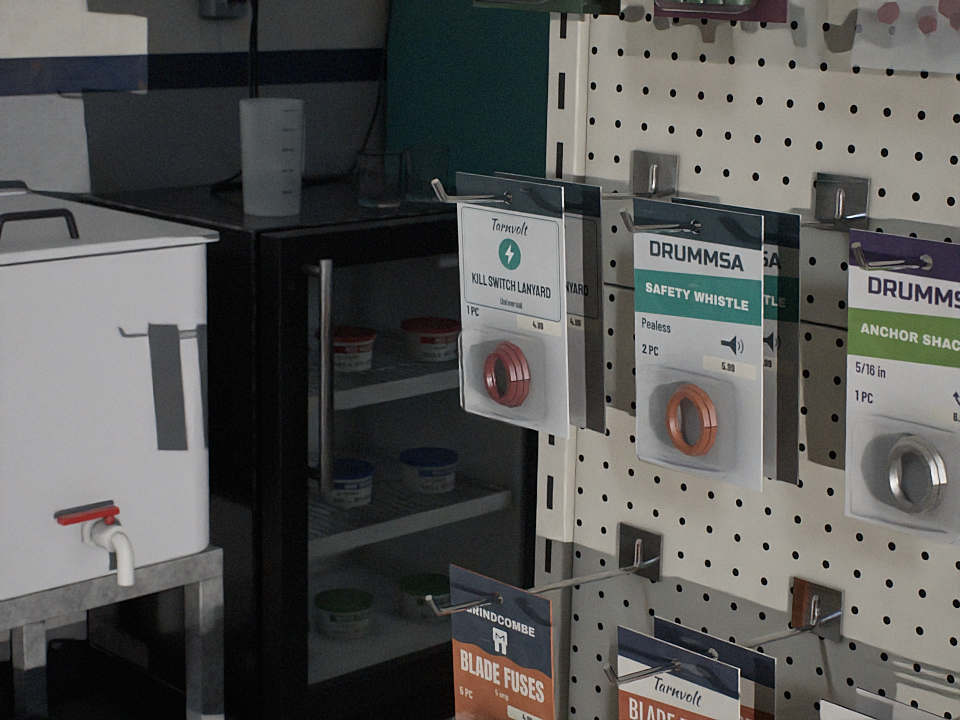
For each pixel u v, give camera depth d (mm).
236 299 2769
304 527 2794
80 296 2452
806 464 1248
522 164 3228
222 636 2709
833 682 1256
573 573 1424
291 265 2695
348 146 3466
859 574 1228
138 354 2529
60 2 3010
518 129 3224
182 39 3179
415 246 2853
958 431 997
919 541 1191
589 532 1406
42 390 2436
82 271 2447
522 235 1212
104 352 2491
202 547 2661
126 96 3123
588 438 1394
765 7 1059
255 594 2836
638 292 1147
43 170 3039
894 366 1019
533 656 1258
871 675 1232
